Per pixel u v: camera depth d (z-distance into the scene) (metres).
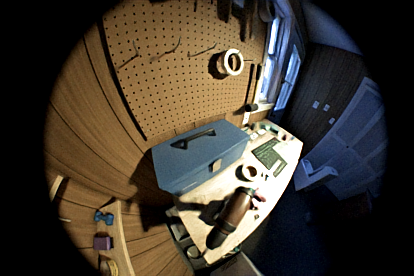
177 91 0.245
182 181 0.246
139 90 0.166
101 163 0.179
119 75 0.101
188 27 0.106
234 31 0.159
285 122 1.510
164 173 0.225
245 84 0.391
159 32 0.085
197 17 0.088
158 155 0.273
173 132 0.365
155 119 0.258
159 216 0.673
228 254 0.501
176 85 0.229
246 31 0.168
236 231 0.222
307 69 0.643
